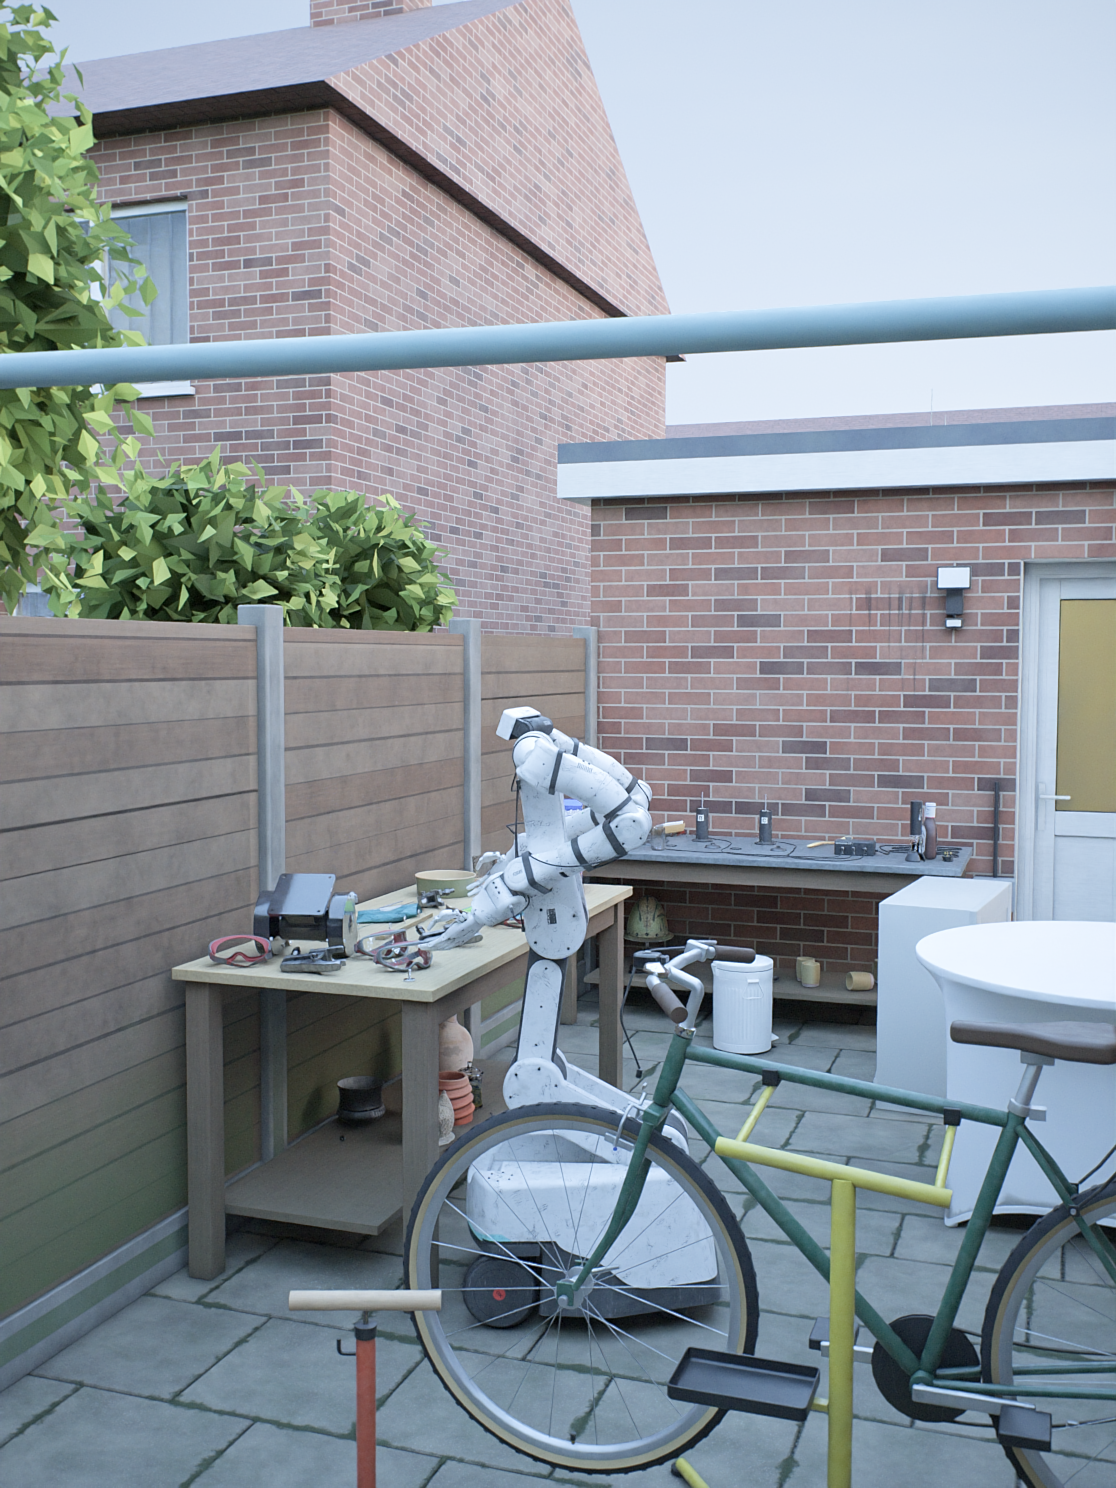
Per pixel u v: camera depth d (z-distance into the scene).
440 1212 4.378
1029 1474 2.450
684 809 7.157
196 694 3.986
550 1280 3.563
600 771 3.507
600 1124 2.684
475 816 5.804
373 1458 2.438
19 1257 3.357
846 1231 2.240
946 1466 3.009
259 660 4.278
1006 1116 2.449
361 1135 4.512
